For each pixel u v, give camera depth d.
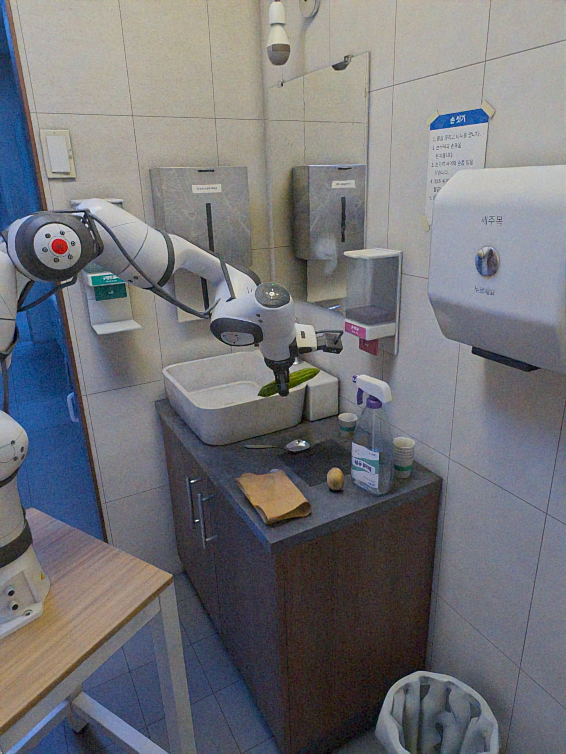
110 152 1.460
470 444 1.125
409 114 1.096
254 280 1.123
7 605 0.876
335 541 1.114
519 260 0.749
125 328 1.511
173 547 1.952
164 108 1.495
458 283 0.858
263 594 1.155
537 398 0.954
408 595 1.302
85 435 1.658
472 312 0.853
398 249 1.207
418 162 1.100
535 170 0.746
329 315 1.525
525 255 0.739
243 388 1.758
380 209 1.236
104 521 1.783
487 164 0.952
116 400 1.678
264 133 1.656
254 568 1.175
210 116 1.563
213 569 1.508
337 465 1.291
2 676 0.790
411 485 1.198
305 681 1.203
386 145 1.176
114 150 1.463
